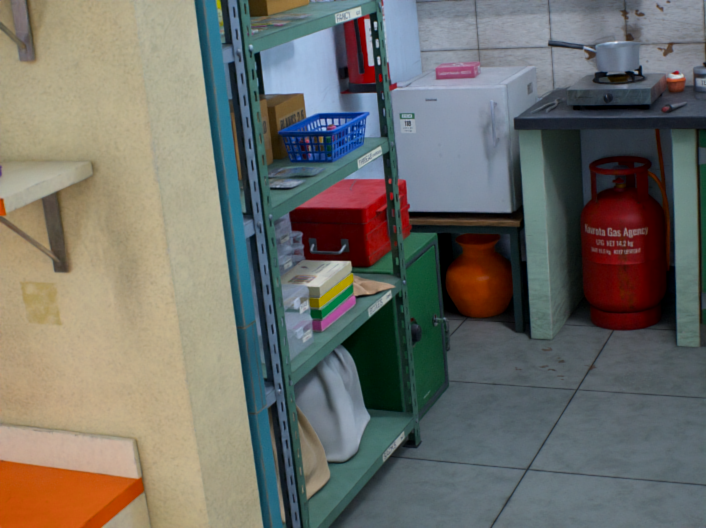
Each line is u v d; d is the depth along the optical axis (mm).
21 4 1665
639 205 4574
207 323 1801
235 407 1882
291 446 3142
